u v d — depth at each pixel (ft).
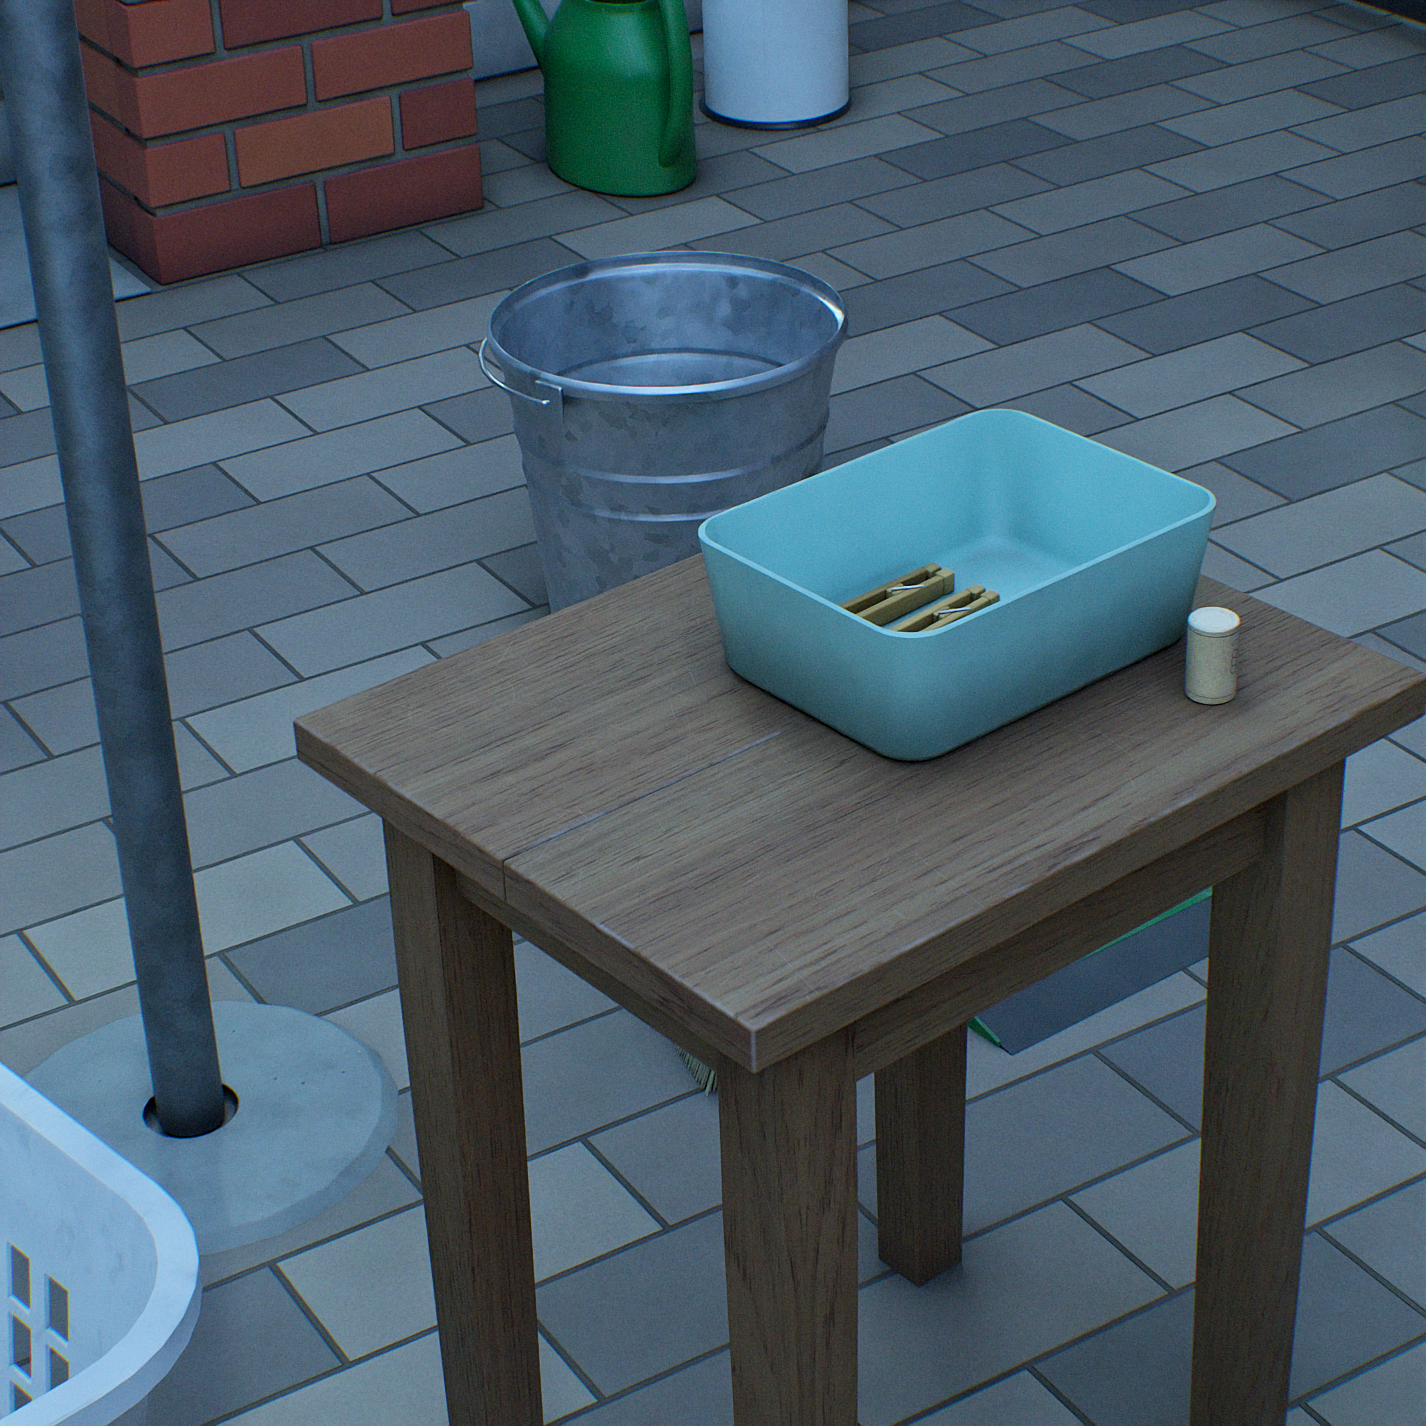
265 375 9.573
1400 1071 6.198
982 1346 5.524
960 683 4.207
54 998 6.604
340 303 10.082
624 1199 5.930
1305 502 8.509
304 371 9.590
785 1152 3.960
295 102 10.257
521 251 10.439
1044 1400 5.395
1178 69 11.905
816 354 7.407
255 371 9.605
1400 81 11.678
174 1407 5.462
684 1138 6.092
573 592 7.749
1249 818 4.447
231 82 10.104
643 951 3.881
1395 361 9.343
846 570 4.650
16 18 5.016
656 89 10.674
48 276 5.238
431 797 4.233
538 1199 5.940
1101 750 4.278
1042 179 10.873
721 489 7.460
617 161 10.802
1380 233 10.289
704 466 7.410
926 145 11.236
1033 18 12.558
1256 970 4.606
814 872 4.029
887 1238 5.698
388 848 4.558
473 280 10.219
